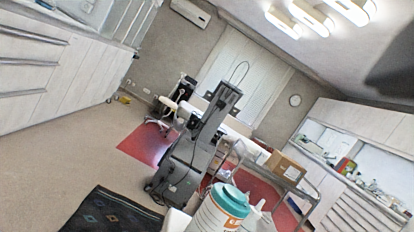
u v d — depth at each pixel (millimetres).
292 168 2137
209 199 504
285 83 5075
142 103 4970
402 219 2466
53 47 1597
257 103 5142
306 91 5222
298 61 4849
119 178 2037
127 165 2312
